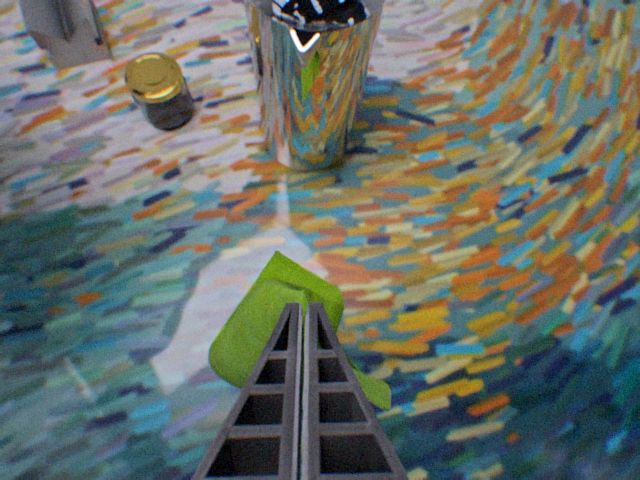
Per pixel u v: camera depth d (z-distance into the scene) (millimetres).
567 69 526
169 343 397
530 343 417
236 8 526
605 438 394
